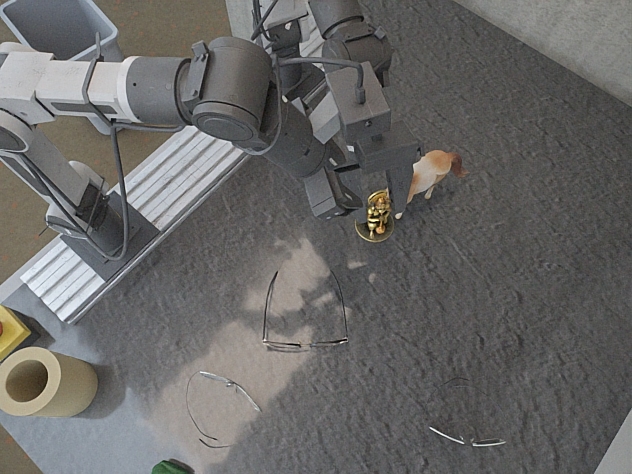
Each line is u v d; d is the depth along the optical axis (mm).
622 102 1043
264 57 406
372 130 460
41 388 783
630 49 999
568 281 892
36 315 859
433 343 847
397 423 798
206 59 391
